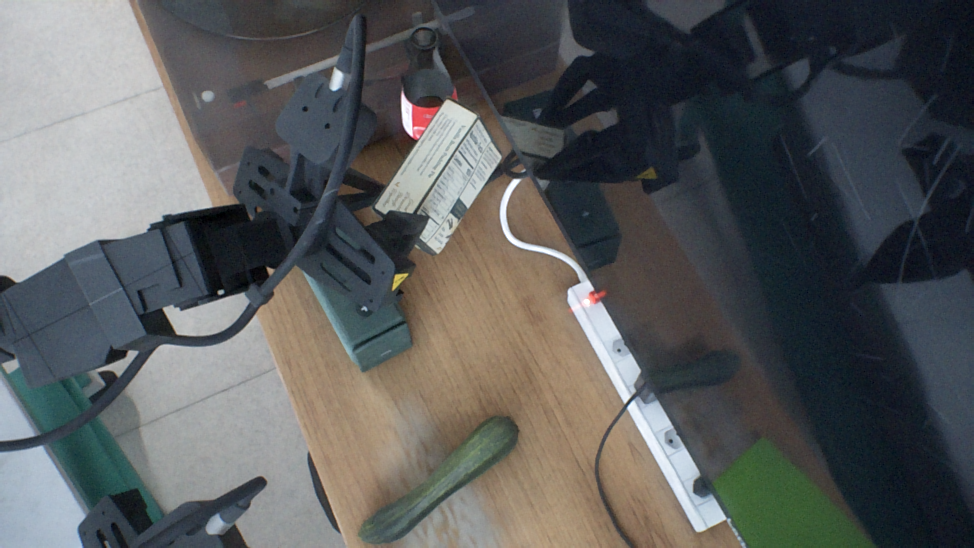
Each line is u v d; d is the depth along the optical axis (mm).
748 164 281
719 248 325
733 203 301
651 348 448
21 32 1670
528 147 508
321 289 812
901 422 261
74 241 1492
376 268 568
